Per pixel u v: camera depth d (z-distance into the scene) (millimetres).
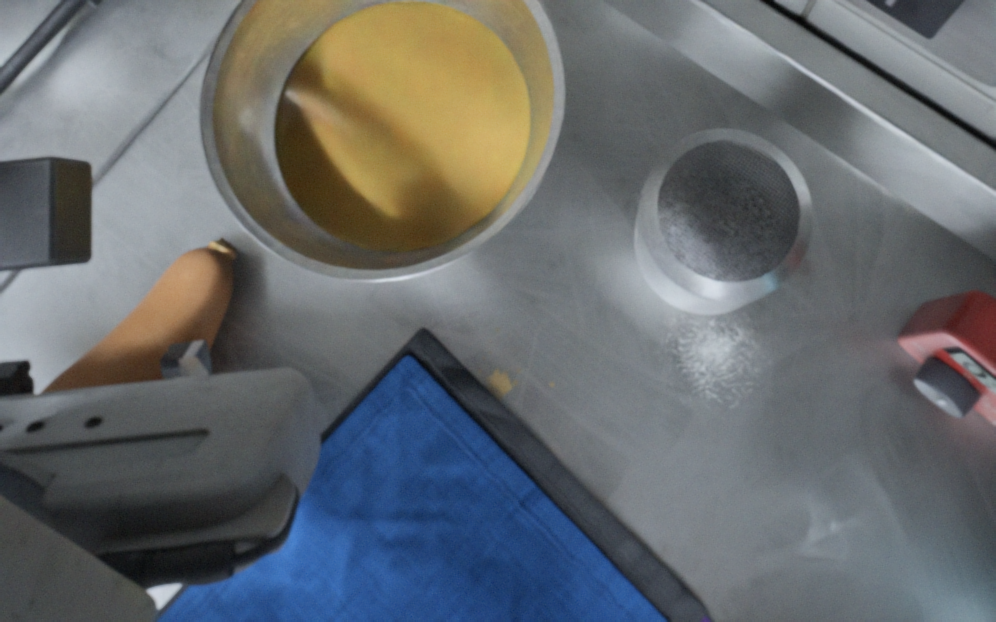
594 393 486
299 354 495
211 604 455
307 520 464
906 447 475
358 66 521
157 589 462
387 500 468
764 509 468
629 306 499
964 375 444
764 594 457
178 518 335
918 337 453
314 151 507
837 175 518
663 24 519
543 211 515
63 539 287
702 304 442
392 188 500
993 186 435
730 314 497
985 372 413
